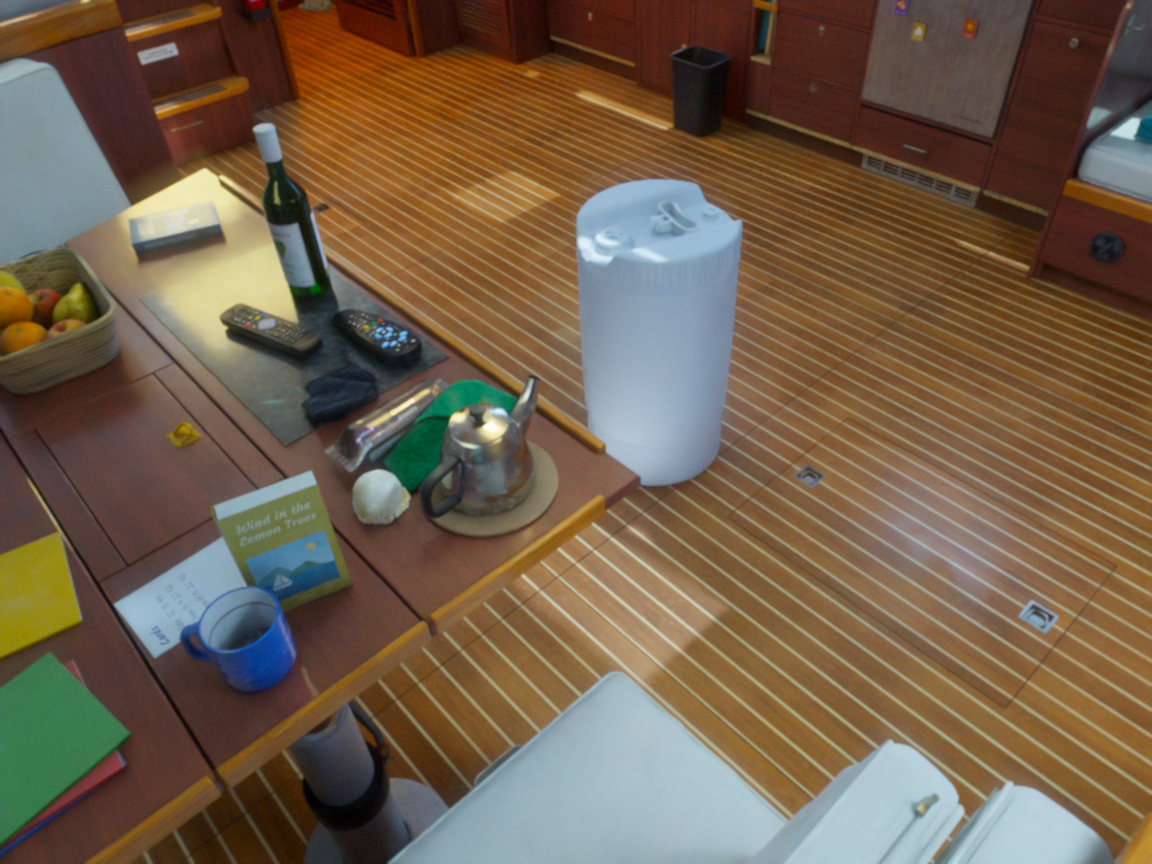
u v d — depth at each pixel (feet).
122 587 3.520
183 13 11.179
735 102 12.064
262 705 3.098
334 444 3.965
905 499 6.835
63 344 4.387
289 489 3.073
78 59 7.353
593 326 6.200
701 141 11.790
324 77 14.157
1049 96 8.807
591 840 3.578
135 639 3.332
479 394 4.173
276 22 12.698
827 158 11.258
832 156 11.274
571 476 3.886
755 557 6.468
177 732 3.034
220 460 4.054
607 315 6.004
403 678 5.832
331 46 15.258
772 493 6.942
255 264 5.337
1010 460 7.101
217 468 4.015
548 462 3.921
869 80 10.141
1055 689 5.574
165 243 5.531
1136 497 6.749
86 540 3.718
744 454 7.281
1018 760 5.239
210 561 3.601
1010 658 5.755
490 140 12.095
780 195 10.577
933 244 9.603
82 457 4.109
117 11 7.392
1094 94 7.719
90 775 2.896
